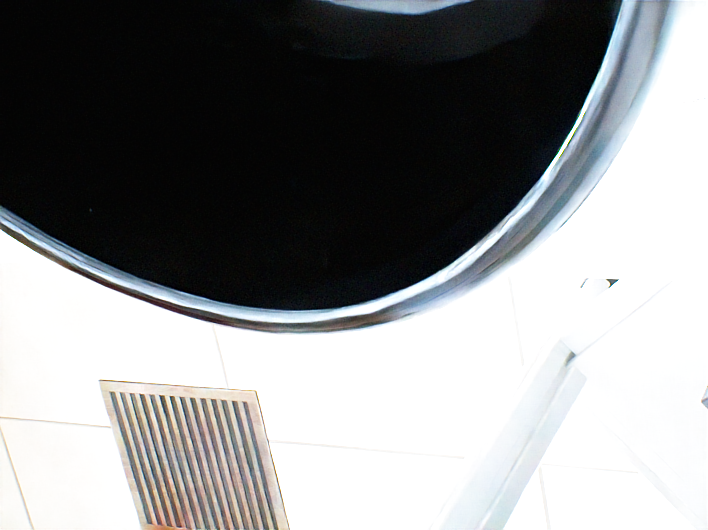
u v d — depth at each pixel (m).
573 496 1.401
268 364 1.486
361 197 0.198
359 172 0.204
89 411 1.627
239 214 0.197
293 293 0.176
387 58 0.223
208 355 1.515
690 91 0.233
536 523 1.435
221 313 0.177
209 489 1.601
